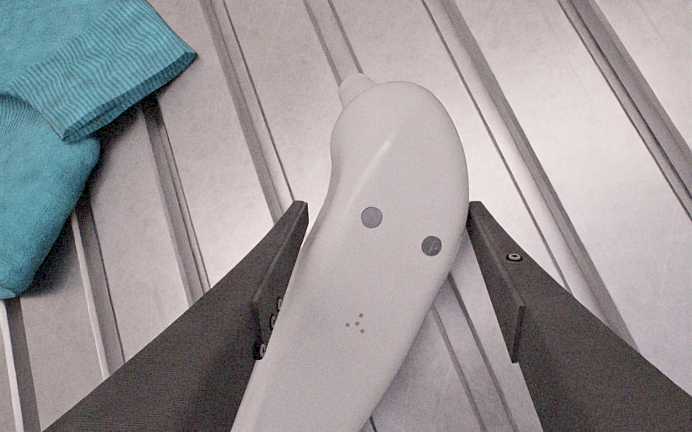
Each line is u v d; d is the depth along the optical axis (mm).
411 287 121
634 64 152
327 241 118
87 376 176
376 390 125
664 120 148
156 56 189
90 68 191
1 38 201
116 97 181
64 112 180
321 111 175
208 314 80
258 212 173
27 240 173
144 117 196
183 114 189
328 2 198
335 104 174
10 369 185
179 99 191
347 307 119
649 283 139
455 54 180
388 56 173
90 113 178
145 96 205
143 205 185
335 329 120
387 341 122
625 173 146
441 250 121
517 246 105
